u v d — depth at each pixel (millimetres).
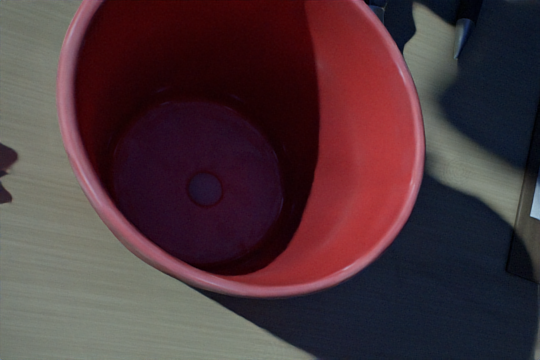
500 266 343
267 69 254
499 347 336
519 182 355
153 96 263
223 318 278
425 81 337
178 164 269
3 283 246
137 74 236
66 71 172
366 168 236
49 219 254
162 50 233
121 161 261
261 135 286
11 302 246
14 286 247
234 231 276
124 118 257
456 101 343
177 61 246
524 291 347
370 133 234
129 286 263
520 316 344
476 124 347
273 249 268
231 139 280
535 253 350
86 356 254
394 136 224
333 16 218
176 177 268
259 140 286
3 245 247
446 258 329
